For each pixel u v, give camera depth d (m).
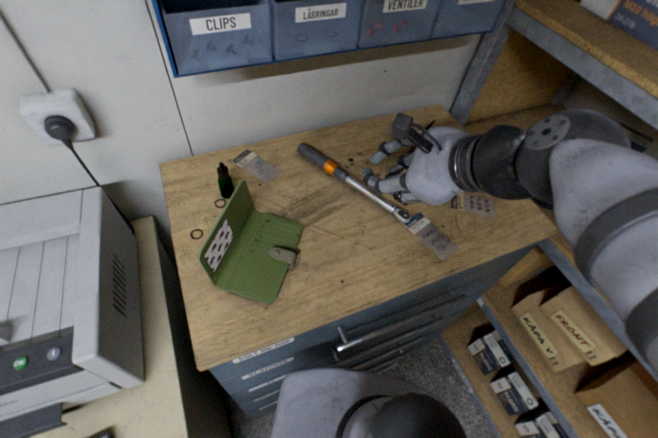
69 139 0.611
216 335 0.564
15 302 0.576
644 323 0.166
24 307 0.572
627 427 0.825
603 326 0.866
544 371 0.975
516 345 1.027
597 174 0.212
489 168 0.303
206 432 0.836
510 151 0.284
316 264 0.655
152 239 0.854
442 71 0.920
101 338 0.522
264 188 0.756
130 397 0.649
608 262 0.190
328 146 0.850
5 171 0.671
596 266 0.199
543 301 0.995
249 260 0.642
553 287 1.025
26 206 0.640
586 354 0.895
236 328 0.573
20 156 0.660
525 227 0.744
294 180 0.776
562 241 0.804
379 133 0.893
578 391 0.938
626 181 0.199
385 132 0.897
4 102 0.579
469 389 1.325
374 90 0.881
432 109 0.972
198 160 0.792
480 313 1.470
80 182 0.756
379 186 0.443
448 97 1.012
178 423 0.630
